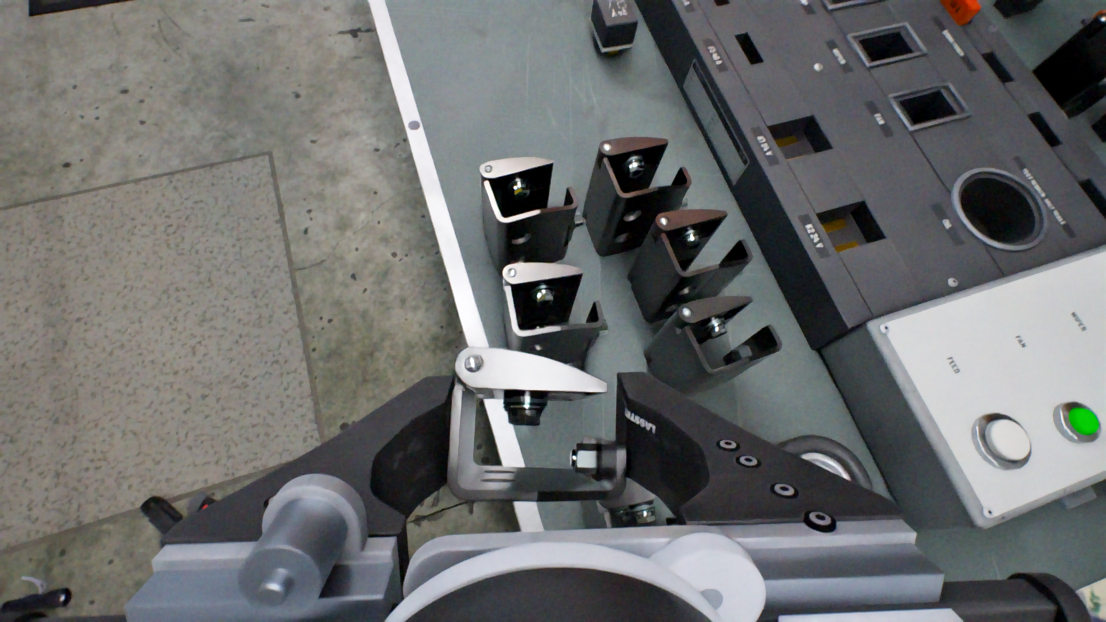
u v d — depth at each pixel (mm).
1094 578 343
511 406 160
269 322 1286
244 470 1166
